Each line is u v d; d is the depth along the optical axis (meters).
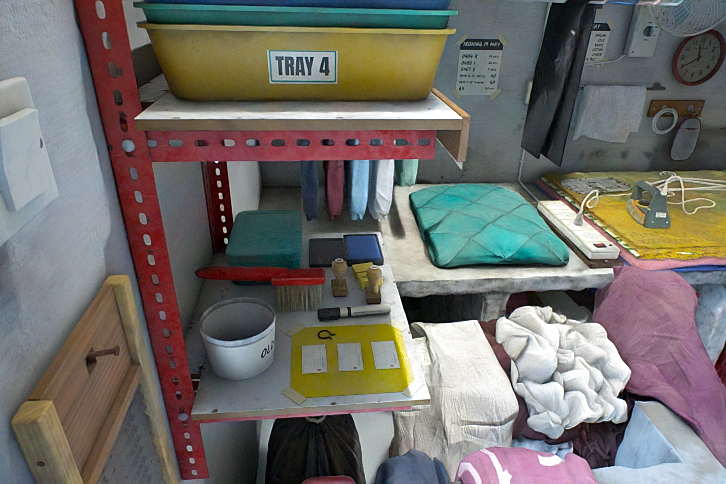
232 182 1.269
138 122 0.449
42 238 0.368
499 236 1.516
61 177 0.398
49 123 0.382
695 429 1.067
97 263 0.460
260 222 0.966
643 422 1.083
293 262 0.868
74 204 0.419
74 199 0.419
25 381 0.341
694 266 1.528
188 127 0.456
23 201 0.278
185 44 0.478
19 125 0.268
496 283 1.459
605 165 2.191
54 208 0.386
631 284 1.308
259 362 0.671
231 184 1.252
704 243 1.562
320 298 0.838
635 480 0.926
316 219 1.607
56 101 0.394
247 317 0.735
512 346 1.157
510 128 2.062
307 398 0.646
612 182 2.011
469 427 1.148
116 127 0.477
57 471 0.342
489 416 1.128
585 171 2.194
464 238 1.498
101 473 0.425
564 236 1.667
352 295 0.864
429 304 2.211
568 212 1.764
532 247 1.480
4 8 0.329
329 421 1.235
